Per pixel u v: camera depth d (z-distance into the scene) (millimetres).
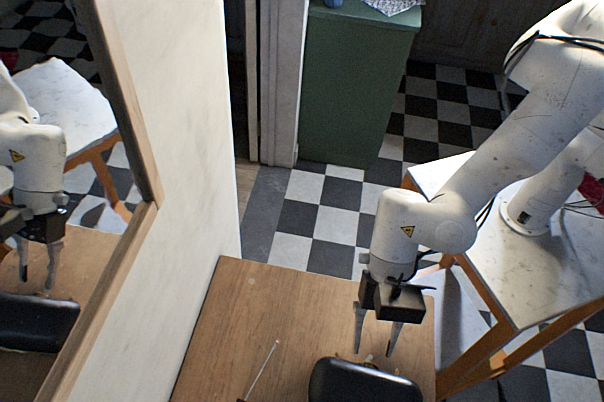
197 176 669
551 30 569
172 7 466
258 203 2113
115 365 490
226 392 747
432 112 2644
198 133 635
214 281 879
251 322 830
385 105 1952
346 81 1892
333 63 1834
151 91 454
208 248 820
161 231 559
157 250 557
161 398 691
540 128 559
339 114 2041
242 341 805
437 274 1641
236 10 2668
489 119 2641
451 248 617
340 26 1700
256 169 2252
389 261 666
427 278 1627
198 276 784
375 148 2165
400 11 1689
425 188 1105
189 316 772
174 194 582
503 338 933
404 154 2397
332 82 1909
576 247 1019
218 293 863
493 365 1535
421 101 2705
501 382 1647
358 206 2144
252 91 1918
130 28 388
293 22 1635
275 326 828
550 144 562
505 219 1046
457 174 705
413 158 2382
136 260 496
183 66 529
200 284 809
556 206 959
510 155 584
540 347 1352
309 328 830
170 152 540
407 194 662
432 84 2826
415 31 1647
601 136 759
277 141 2137
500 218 1059
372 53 1765
